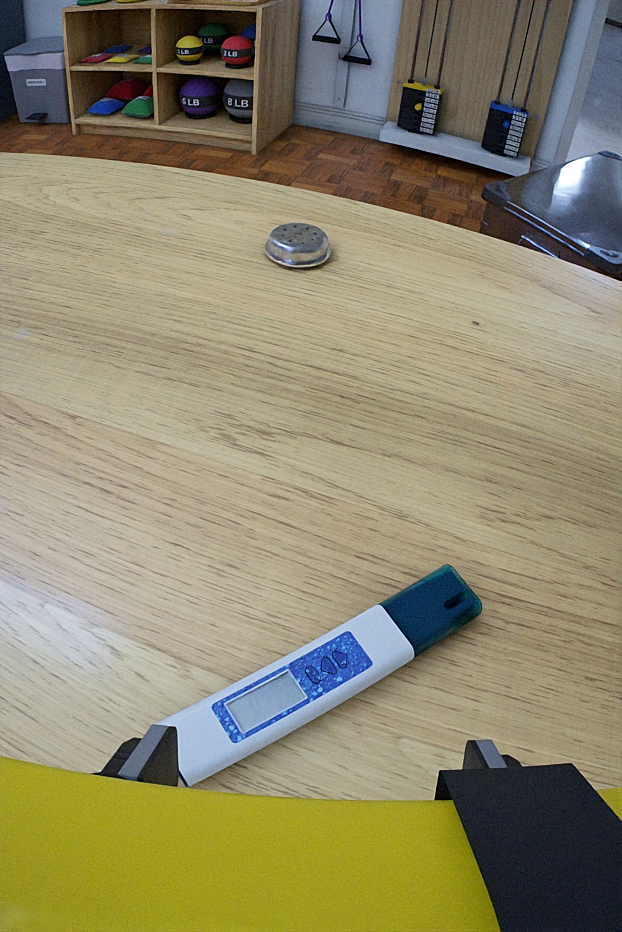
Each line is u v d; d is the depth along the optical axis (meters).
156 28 1.874
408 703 0.264
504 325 0.429
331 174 2.142
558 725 0.259
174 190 0.519
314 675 0.255
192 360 0.383
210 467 0.334
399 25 1.944
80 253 0.451
